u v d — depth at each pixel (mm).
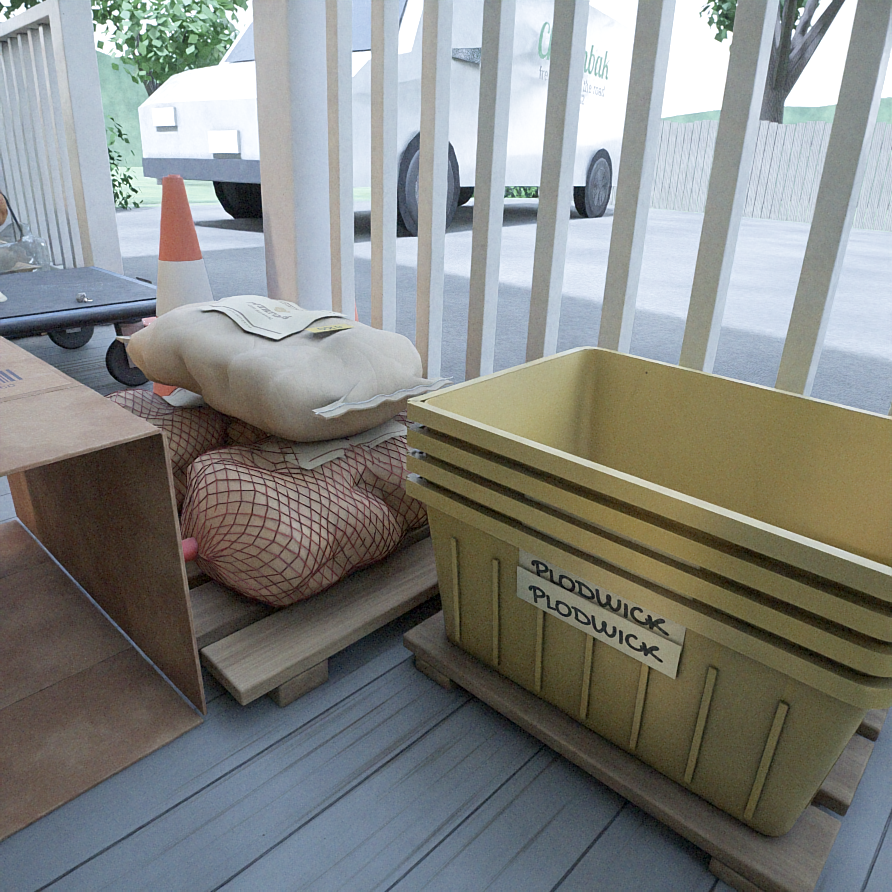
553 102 823
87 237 1969
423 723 642
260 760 594
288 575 656
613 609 516
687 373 728
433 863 510
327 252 1275
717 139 700
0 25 2088
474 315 1009
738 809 504
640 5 717
